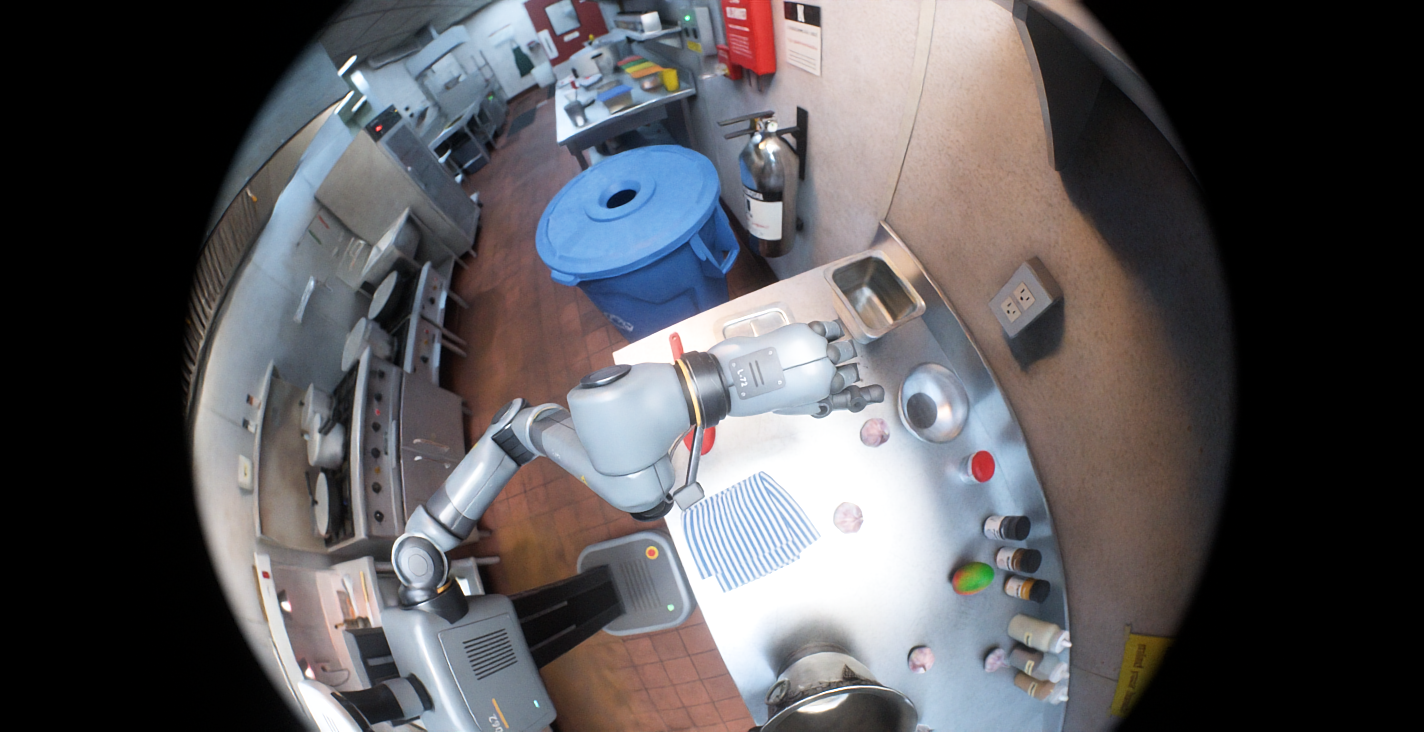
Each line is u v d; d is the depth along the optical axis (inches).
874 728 10.35
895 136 17.30
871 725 10.81
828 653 15.54
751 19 17.97
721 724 40.28
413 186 57.83
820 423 23.55
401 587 10.59
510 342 76.78
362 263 58.20
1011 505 18.24
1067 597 10.94
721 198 74.05
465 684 9.26
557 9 121.59
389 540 31.80
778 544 20.96
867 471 21.79
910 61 11.04
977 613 15.88
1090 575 8.90
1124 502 6.88
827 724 13.16
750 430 24.23
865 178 23.75
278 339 25.23
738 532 21.64
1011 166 9.87
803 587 19.78
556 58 102.34
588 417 8.71
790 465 22.91
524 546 58.17
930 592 17.67
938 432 21.17
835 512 20.53
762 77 27.56
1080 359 10.25
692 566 21.48
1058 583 11.99
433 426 53.26
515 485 63.16
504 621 15.42
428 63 69.35
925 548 18.99
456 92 102.53
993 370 18.72
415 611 9.89
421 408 51.14
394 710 4.30
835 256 36.85
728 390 9.94
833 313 26.35
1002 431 18.58
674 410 9.40
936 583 17.81
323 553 26.22
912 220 21.05
